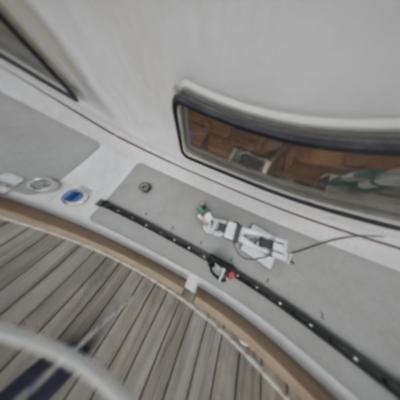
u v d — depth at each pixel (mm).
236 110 258
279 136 230
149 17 258
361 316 409
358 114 236
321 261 442
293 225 478
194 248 439
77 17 334
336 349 378
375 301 420
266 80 233
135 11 265
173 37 254
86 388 783
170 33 254
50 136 593
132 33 287
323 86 222
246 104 247
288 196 359
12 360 831
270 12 199
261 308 401
